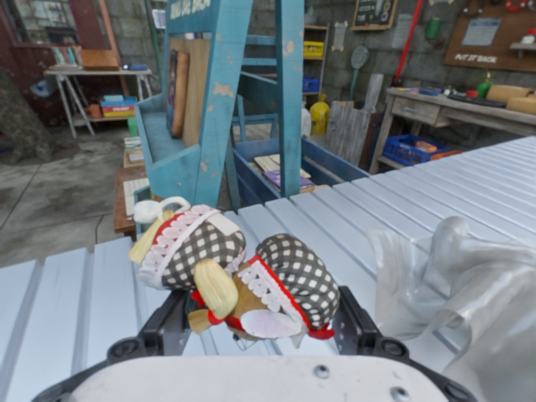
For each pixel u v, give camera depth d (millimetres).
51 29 3121
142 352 91
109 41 3075
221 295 113
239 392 61
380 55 2525
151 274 117
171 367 68
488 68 1789
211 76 337
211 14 341
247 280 117
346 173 1288
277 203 430
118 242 332
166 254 119
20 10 7669
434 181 530
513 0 1590
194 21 421
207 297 114
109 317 243
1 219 1645
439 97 1694
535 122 1265
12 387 192
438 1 1969
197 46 436
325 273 117
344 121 2385
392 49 2398
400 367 71
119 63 3213
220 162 407
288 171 487
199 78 427
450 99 1642
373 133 2239
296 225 380
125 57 3289
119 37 3164
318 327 120
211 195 431
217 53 326
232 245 126
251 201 1249
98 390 62
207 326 119
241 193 1372
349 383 65
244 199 1347
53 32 2887
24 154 2394
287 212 408
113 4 2991
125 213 1012
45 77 3045
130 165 1393
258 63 1715
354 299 125
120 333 230
